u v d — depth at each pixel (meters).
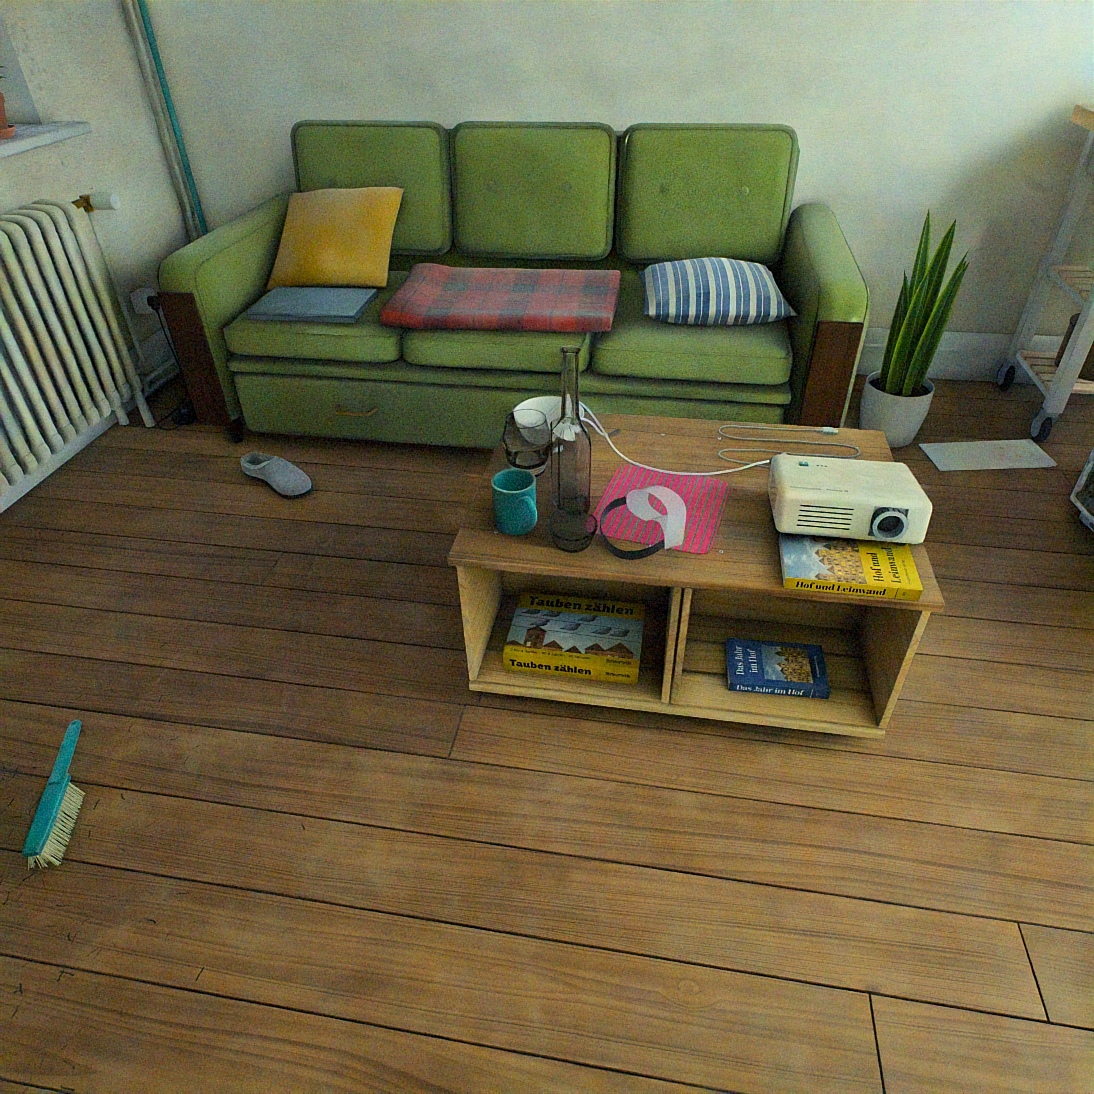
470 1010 1.151
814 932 1.232
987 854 1.333
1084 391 2.321
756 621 1.667
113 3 2.501
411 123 2.422
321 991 1.176
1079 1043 1.101
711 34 2.315
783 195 2.340
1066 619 1.792
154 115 2.733
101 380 2.388
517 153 2.390
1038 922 1.238
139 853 1.364
